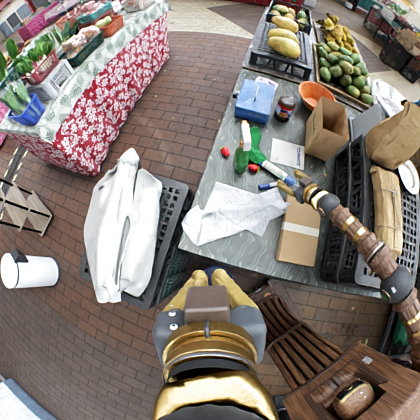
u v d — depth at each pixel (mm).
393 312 1206
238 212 742
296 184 778
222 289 145
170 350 110
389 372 221
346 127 633
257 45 903
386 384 195
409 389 126
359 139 597
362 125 735
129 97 1830
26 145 1390
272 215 738
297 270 695
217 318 120
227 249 730
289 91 910
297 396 371
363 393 217
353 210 574
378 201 478
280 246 702
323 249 708
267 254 718
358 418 164
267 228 741
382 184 467
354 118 861
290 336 778
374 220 503
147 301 752
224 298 131
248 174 797
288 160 803
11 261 1035
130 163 620
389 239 416
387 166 530
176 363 96
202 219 756
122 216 579
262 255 718
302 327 812
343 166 714
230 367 86
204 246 736
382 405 149
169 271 941
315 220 714
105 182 633
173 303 186
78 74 1079
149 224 698
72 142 1335
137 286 658
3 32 6756
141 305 748
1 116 1893
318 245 713
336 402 243
